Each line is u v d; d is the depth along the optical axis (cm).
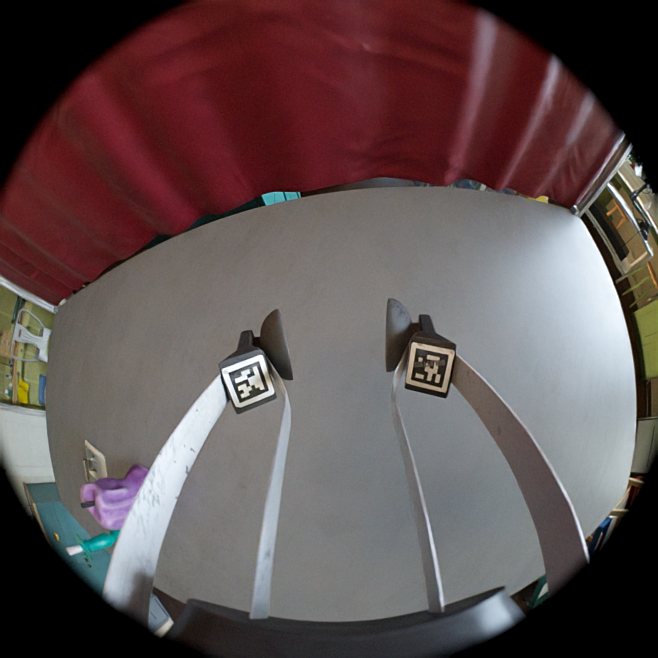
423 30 5.8
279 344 10.2
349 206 27.9
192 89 11.2
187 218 30.1
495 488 15.1
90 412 23.4
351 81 13.9
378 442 19.0
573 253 21.7
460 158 23.0
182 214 28.8
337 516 16.9
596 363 15.9
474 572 10.7
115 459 20.4
